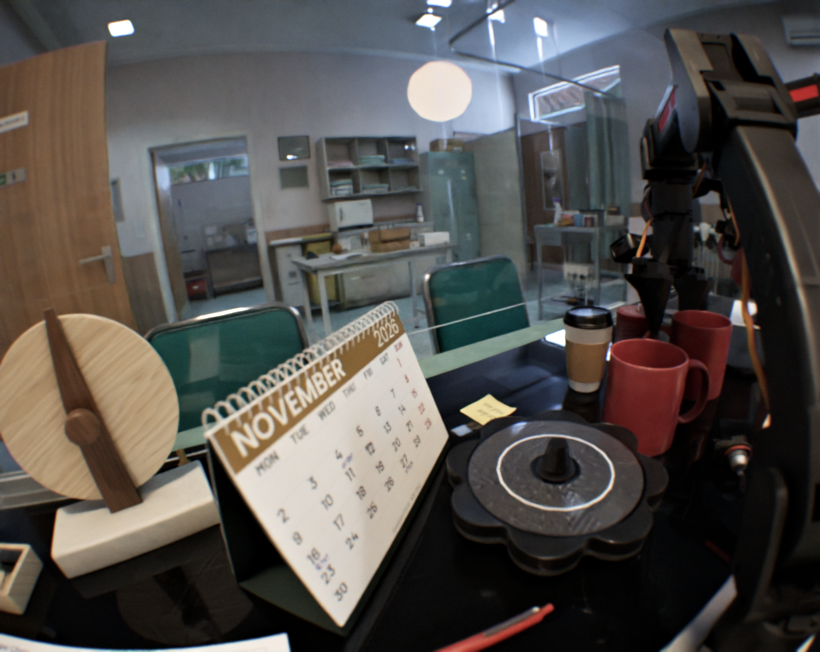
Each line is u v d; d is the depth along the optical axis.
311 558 0.179
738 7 1.999
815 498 0.084
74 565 0.188
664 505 0.242
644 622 0.153
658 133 0.356
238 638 0.171
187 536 0.258
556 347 0.604
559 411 0.339
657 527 0.223
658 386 0.285
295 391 0.213
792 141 0.143
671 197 0.390
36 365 0.200
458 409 0.449
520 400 0.452
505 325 1.230
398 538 0.255
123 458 0.253
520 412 0.424
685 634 0.128
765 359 0.144
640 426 0.301
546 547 0.191
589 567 0.207
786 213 0.132
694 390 0.374
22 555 0.165
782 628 0.070
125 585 0.195
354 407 0.257
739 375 0.399
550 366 0.536
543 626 0.171
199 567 0.227
